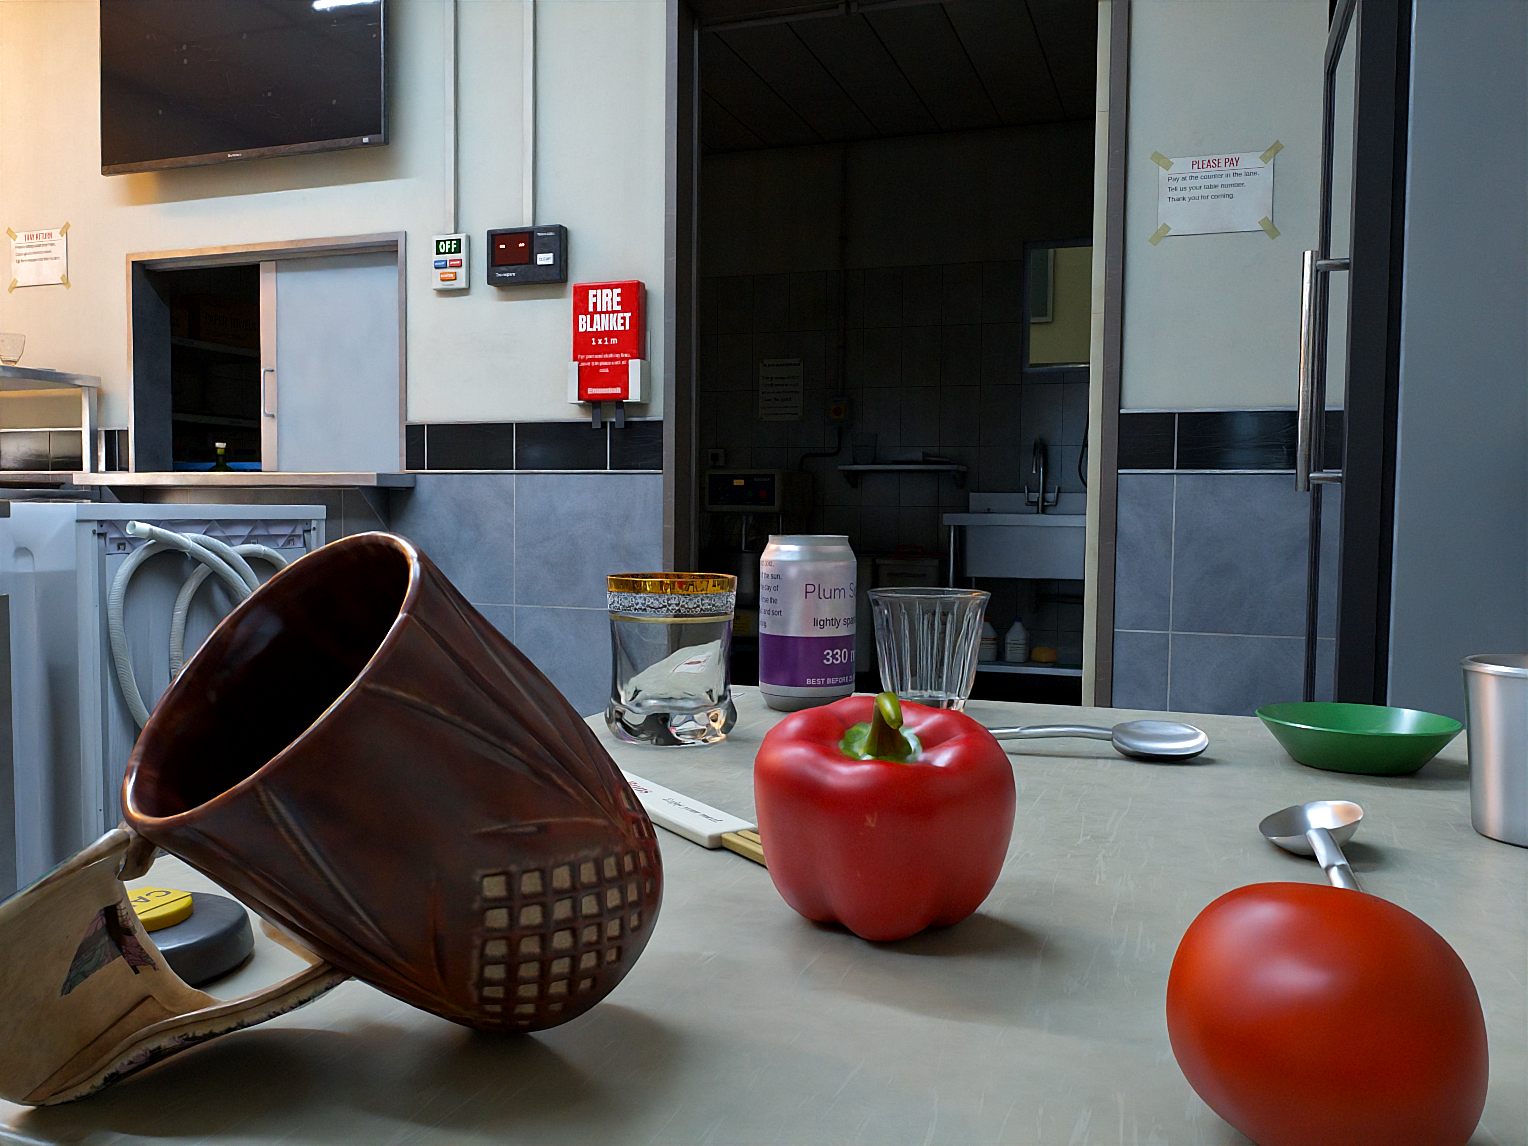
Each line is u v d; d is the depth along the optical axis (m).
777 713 0.819
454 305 2.972
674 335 2.769
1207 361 2.405
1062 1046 0.312
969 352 6.055
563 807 0.282
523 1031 0.306
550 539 2.906
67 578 2.133
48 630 2.158
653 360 2.803
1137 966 0.368
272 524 2.543
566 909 0.286
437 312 2.989
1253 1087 0.240
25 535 2.169
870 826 0.360
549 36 2.850
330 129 2.966
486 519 2.962
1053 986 0.351
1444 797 0.592
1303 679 2.368
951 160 6.043
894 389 6.191
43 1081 0.274
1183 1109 0.279
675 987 0.348
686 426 2.841
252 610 0.304
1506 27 1.601
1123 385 2.460
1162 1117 0.275
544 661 2.928
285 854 0.248
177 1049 0.283
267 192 3.142
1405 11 1.650
